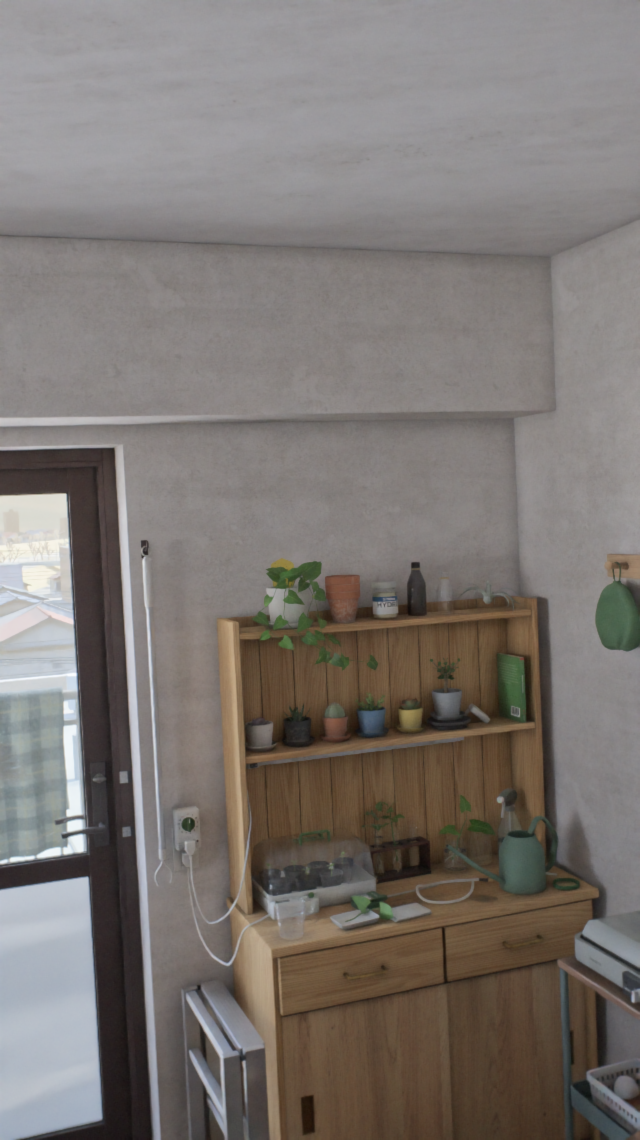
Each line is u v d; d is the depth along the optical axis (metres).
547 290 3.054
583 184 2.370
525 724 3.149
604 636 2.803
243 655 3.009
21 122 1.854
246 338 2.768
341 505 3.115
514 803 3.301
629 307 2.740
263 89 1.758
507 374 3.021
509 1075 2.938
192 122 1.890
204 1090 3.035
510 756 3.300
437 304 2.943
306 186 2.292
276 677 3.043
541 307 3.050
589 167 2.250
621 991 2.451
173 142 1.987
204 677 2.997
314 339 2.829
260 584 3.042
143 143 1.985
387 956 2.761
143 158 2.067
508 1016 2.931
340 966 2.719
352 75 1.717
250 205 2.414
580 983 3.004
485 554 3.275
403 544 3.184
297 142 2.017
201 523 2.980
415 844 3.122
